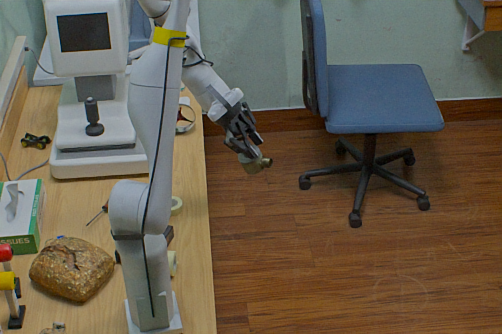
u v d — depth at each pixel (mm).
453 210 2994
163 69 1277
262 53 3234
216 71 3266
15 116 2127
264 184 3150
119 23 1836
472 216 2962
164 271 1432
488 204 3021
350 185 3136
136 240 1394
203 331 1516
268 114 3405
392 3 3145
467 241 2843
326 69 2578
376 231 2899
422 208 2984
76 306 1575
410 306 2579
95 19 1819
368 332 2488
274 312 2569
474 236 2865
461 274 2700
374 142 2979
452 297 2608
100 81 1954
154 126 1293
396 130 2690
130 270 1406
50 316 1551
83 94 1972
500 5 2749
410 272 2714
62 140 1909
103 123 1957
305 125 3459
